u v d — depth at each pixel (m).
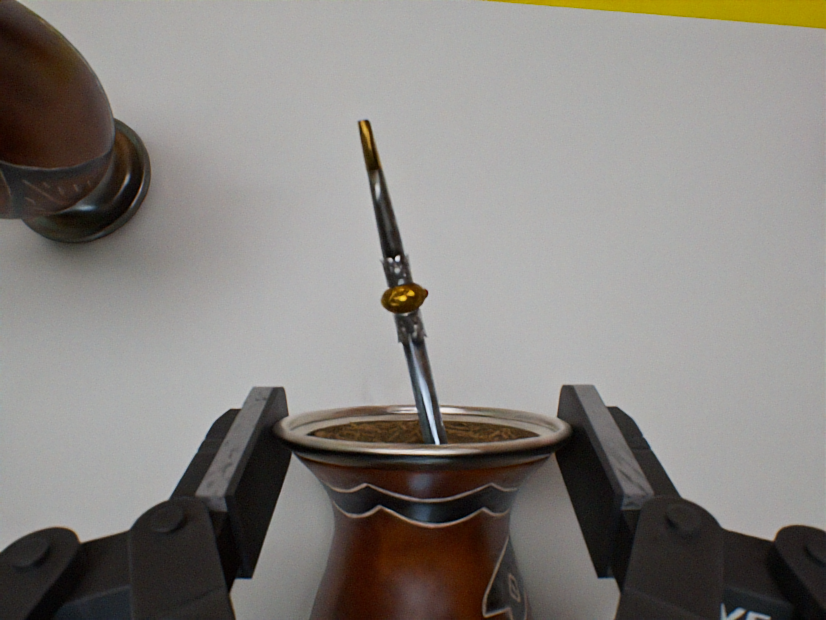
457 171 0.170
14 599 0.071
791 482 0.149
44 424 0.156
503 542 0.110
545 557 0.147
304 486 0.152
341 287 0.163
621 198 0.167
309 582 0.147
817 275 0.161
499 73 0.176
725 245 0.163
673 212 0.166
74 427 0.156
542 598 0.145
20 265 0.166
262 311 0.162
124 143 0.170
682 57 0.176
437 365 0.158
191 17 0.183
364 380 0.157
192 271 0.165
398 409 0.153
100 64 0.180
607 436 0.102
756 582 0.077
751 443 0.152
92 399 0.158
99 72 0.179
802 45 0.176
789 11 0.179
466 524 0.101
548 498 0.150
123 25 0.183
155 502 0.152
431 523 0.099
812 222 0.164
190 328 0.161
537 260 0.163
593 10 0.180
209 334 0.161
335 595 0.106
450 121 0.173
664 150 0.170
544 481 0.151
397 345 0.159
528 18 0.180
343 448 0.091
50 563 0.076
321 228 0.167
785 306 0.159
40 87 0.117
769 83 0.174
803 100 0.172
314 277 0.164
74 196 0.140
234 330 0.161
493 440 0.122
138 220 0.168
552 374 0.157
